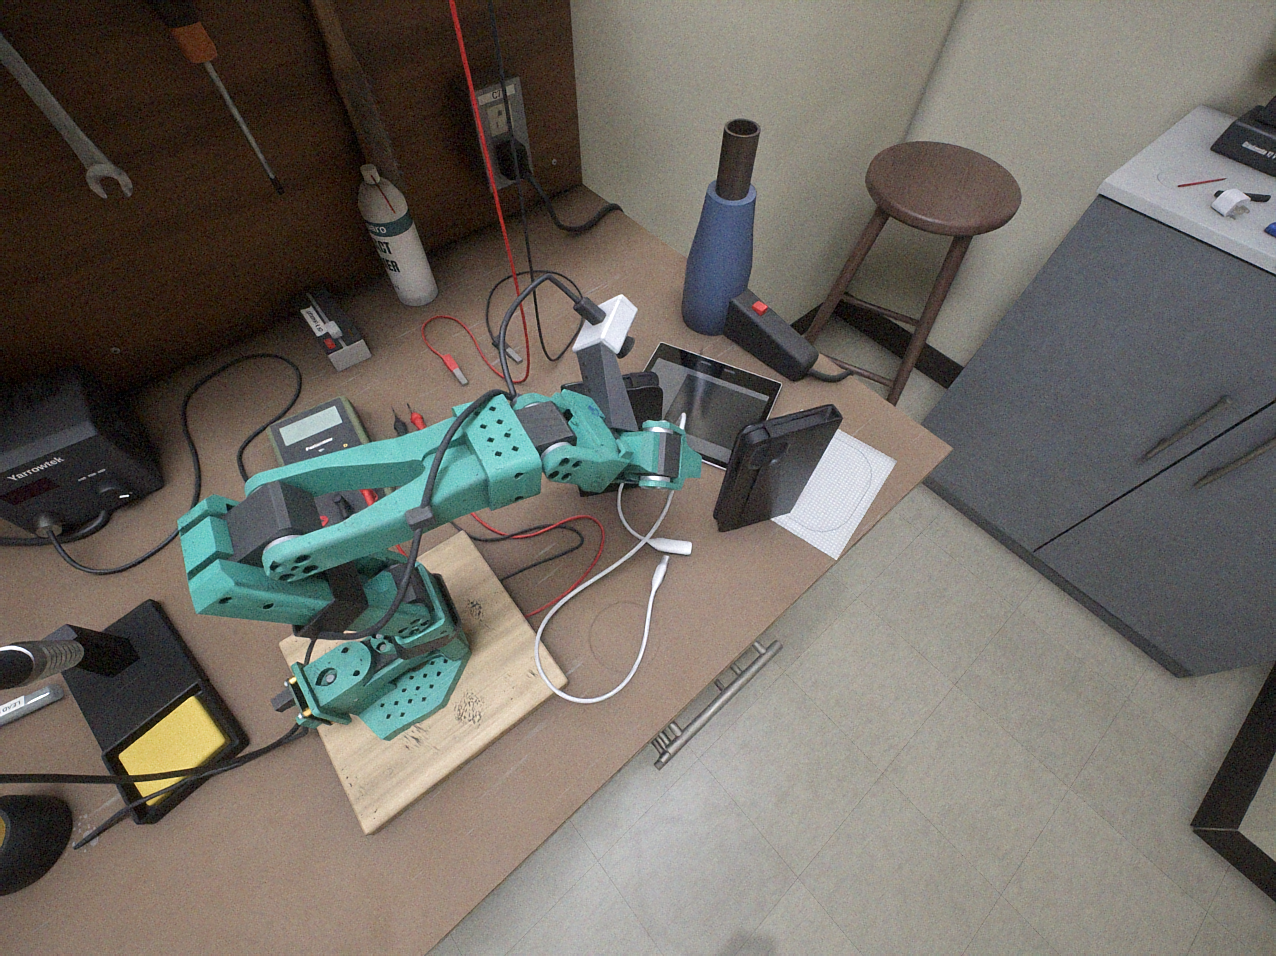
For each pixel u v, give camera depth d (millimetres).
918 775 1240
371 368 645
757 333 634
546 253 759
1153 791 1232
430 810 416
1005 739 1282
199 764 418
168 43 463
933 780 1236
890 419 619
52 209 483
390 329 678
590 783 427
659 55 815
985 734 1287
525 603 501
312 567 249
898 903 1119
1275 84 981
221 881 392
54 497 496
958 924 1103
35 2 405
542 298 712
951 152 1218
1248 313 876
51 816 394
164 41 461
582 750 439
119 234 524
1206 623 1210
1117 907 1122
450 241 763
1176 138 989
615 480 369
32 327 528
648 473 347
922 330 1310
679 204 1066
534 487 287
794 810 1201
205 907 384
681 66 854
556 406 303
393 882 393
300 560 240
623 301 335
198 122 509
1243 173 932
